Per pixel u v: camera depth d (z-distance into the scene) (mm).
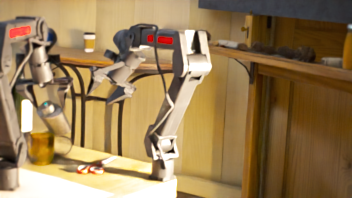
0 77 1674
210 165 3614
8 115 1728
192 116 3647
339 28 3230
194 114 3638
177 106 1877
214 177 3608
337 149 3299
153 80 3767
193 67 1804
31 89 2006
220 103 3540
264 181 3530
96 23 3955
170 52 3684
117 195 1806
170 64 3513
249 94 3159
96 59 3545
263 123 3463
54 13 4134
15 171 1787
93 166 2048
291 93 3399
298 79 2883
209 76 3561
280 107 3435
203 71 1828
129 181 1940
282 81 3414
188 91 1860
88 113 4062
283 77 2964
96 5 3941
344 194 3302
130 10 3807
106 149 4012
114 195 1805
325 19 2686
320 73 2540
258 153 3462
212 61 3541
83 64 3545
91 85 2095
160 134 1928
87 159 2155
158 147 1933
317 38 3286
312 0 2743
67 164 2085
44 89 4248
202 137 3625
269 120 3477
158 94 3758
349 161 3271
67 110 4156
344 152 3280
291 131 3428
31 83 1971
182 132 3695
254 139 3171
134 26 1998
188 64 1798
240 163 3510
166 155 1953
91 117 4052
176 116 1904
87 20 3991
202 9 3542
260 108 3159
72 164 2088
